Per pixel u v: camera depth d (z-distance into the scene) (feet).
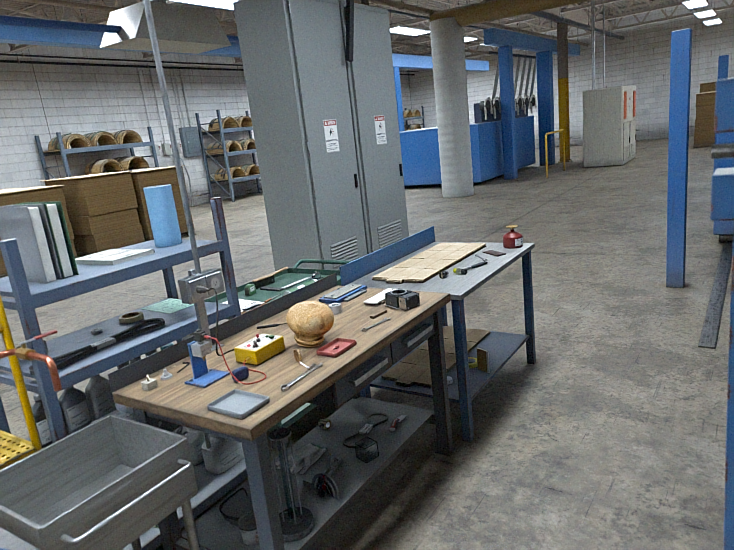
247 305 11.047
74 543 5.024
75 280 7.127
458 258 11.873
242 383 6.878
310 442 9.598
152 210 8.751
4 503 6.020
